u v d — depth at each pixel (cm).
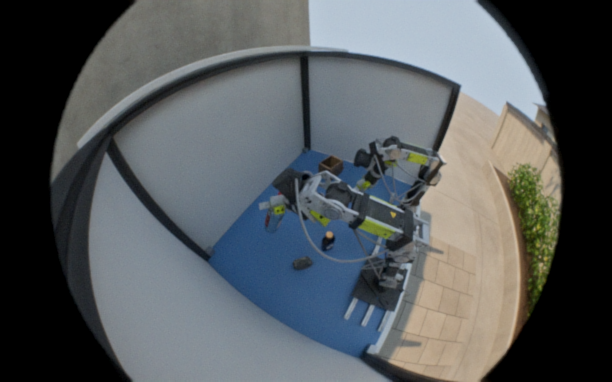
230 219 88.7
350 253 77.9
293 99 97.4
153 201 41.3
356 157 59.9
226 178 76.3
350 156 122.7
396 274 46.0
